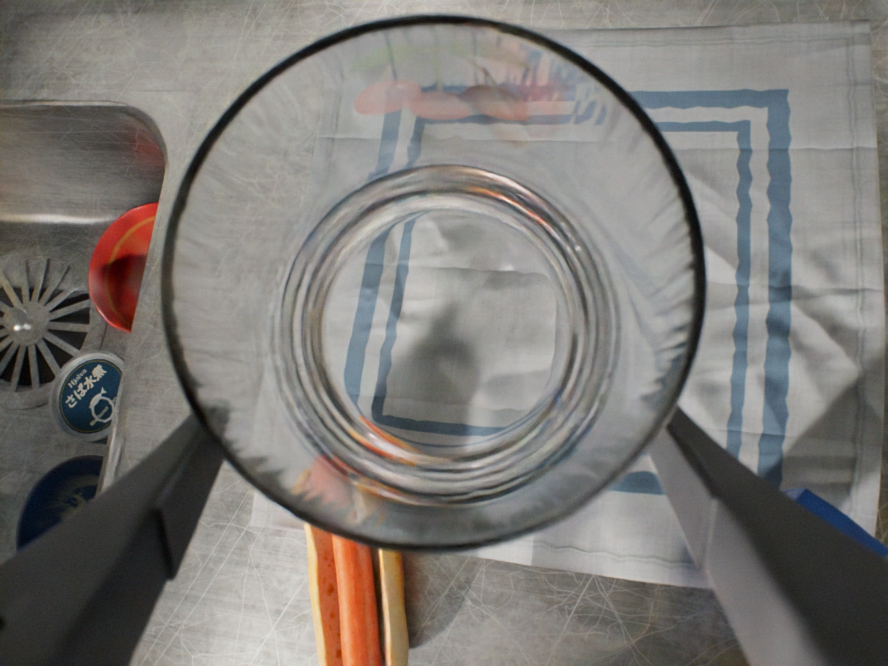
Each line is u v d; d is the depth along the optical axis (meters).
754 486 0.102
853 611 0.079
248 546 0.412
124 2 0.523
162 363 0.449
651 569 0.360
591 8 0.449
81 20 0.527
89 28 0.523
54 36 0.528
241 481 0.422
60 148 0.576
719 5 0.432
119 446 0.441
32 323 0.684
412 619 0.385
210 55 0.497
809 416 0.370
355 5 0.483
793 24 0.420
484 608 0.380
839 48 0.411
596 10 0.448
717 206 0.404
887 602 0.080
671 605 0.363
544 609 0.374
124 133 0.537
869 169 0.392
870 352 0.371
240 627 0.402
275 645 0.396
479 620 0.379
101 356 0.612
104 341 0.670
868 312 0.375
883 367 0.368
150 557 0.098
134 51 0.510
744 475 0.105
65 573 0.086
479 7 0.464
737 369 0.382
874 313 0.375
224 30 0.499
